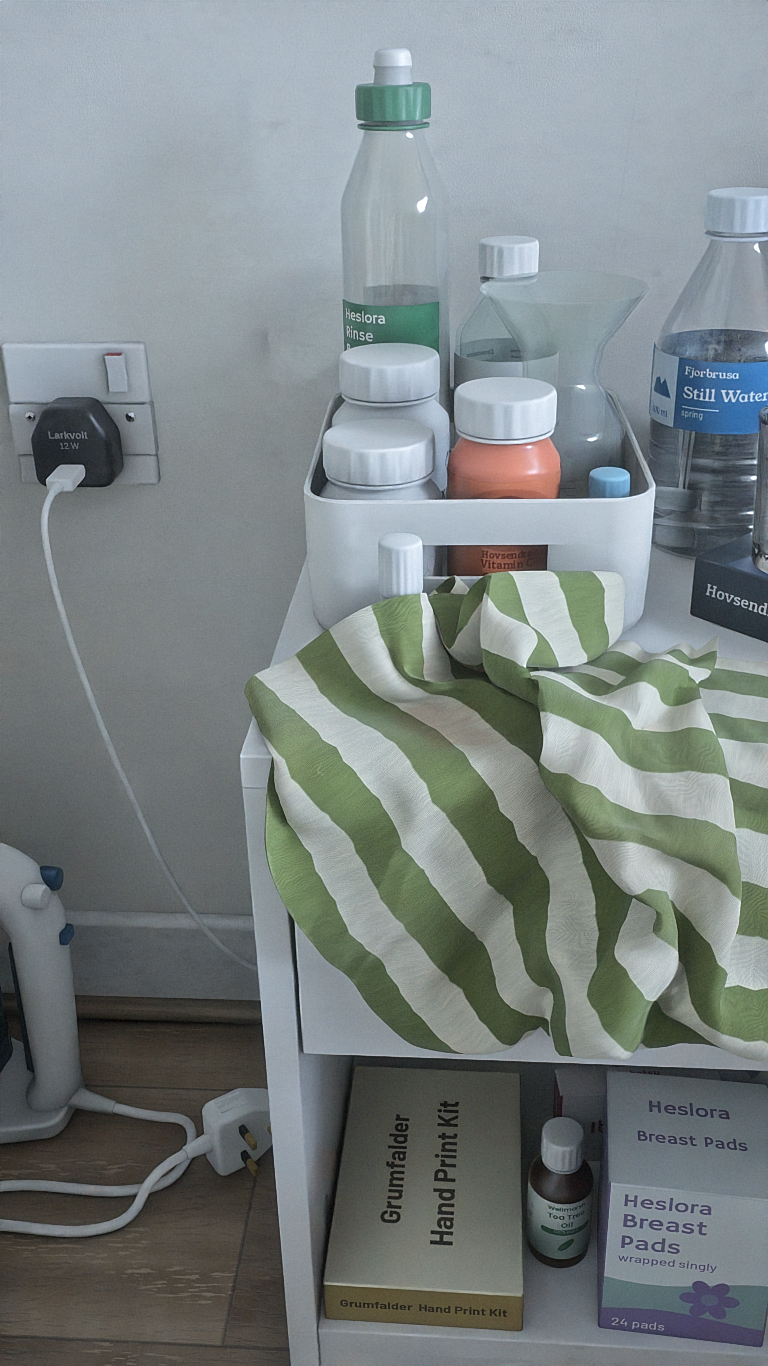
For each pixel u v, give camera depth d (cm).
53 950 81.2
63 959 82.3
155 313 75.4
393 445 56.2
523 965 50.8
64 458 76.1
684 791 47.5
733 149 69.2
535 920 50.5
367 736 50.6
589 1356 65.1
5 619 85.4
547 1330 65.5
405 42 68.0
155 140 71.1
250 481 79.7
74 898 95.7
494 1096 75.6
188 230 73.1
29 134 71.4
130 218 73.1
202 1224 81.0
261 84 69.4
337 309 74.5
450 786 49.0
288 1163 60.3
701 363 61.8
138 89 70.0
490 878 50.1
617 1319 64.9
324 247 73.0
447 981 53.0
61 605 73.1
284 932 54.1
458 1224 67.8
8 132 71.5
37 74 70.0
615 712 48.6
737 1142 62.8
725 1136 63.1
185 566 82.7
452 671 54.1
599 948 48.8
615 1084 66.3
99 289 75.0
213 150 71.1
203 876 93.9
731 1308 63.4
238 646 85.1
